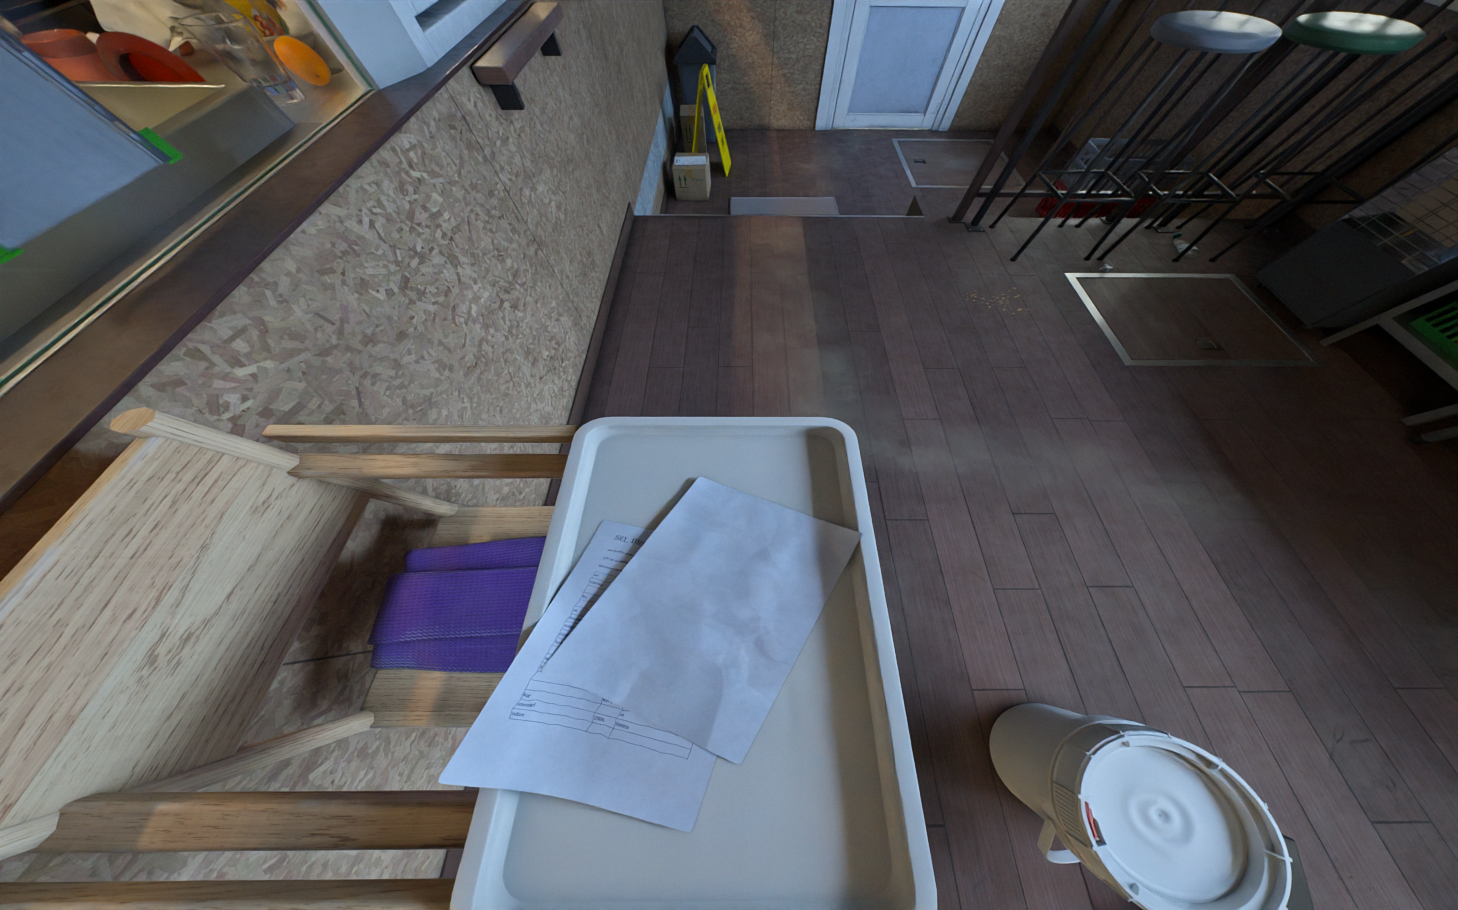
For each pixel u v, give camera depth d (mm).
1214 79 2093
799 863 209
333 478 353
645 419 341
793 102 3056
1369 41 1043
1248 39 1033
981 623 953
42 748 222
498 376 840
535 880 205
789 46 2744
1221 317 1523
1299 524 1090
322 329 489
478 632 438
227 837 222
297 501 349
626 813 217
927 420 1262
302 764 467
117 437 329
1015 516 1096
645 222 1830
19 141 337
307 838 222
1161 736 627
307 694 472
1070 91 2993
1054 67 2857
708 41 2666
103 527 243
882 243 1758
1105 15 1163
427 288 651
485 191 798
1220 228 1841
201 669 287
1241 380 1359
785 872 207
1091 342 1449
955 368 1378
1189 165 2126
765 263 1677
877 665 249
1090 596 987
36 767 220
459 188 725
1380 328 1499
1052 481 1153
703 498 316
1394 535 1076
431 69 699
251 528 316
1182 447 1217
